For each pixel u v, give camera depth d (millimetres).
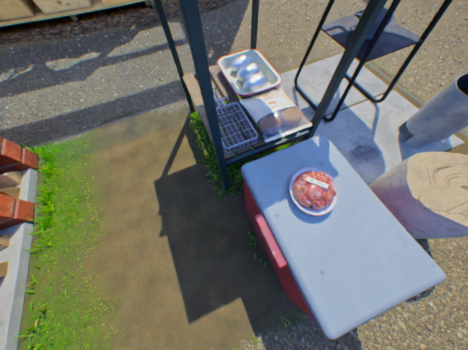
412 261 417
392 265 415
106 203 887
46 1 1504
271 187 508
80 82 1298
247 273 732
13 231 807
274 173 526
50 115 1164
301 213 473
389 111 1063
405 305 672
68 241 816
